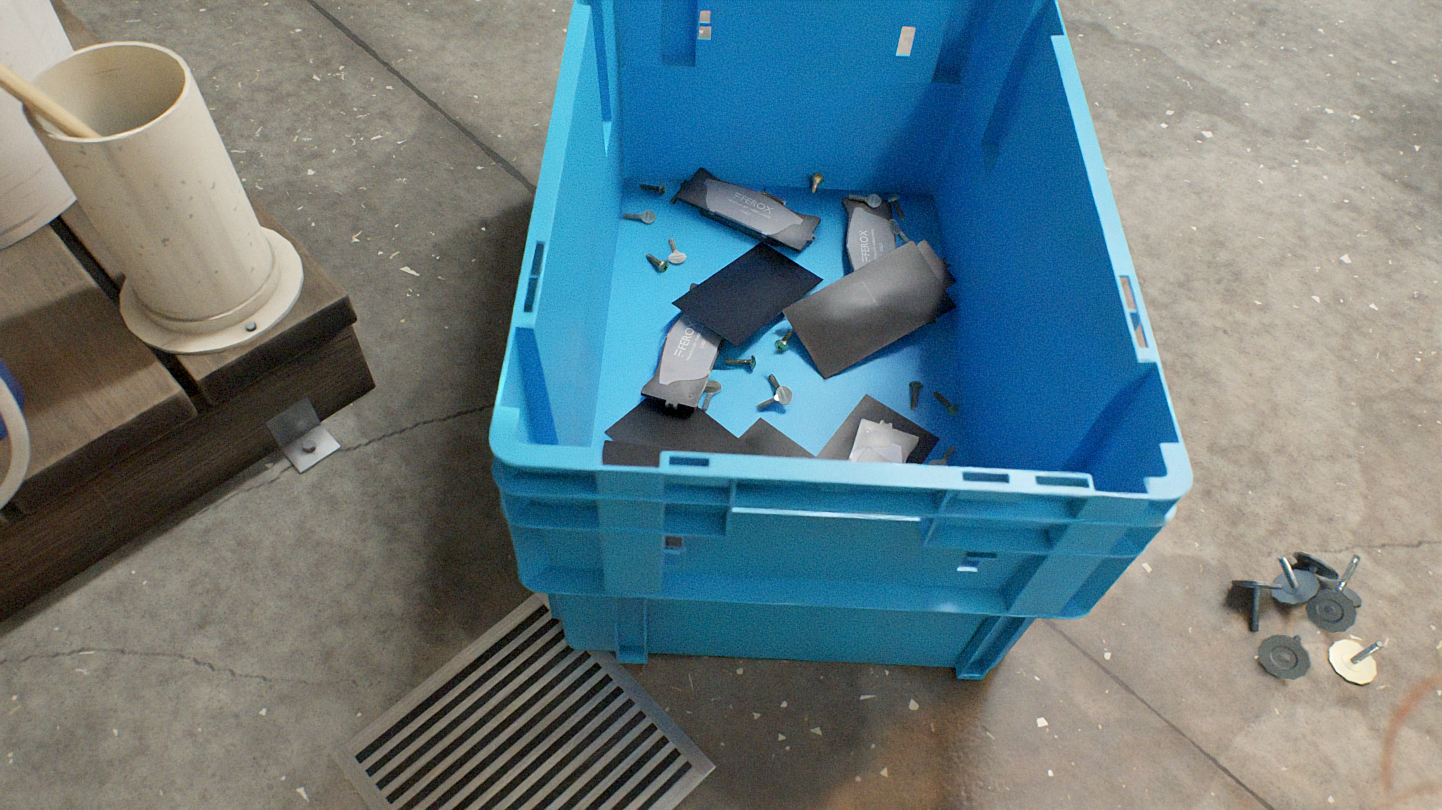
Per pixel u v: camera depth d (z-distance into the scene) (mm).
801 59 973
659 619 735
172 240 687
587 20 758
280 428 864
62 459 700
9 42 734
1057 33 796
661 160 1079
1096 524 561
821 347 958
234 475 864
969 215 961
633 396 928
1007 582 665
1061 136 741
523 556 630
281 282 792
